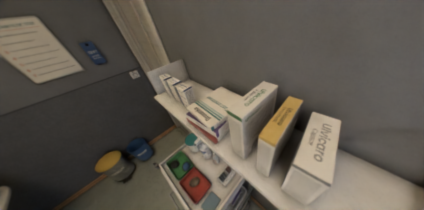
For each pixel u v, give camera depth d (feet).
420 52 0.596
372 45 0.685
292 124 0.988
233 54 1.403
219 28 1.340
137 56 4.725
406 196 0.846
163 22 2.064
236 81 1.617
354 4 0.652
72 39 3.586
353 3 0.652
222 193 2.345
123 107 5.114
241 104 0.910
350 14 0.679
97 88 4.339
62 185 4.582
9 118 3.299
